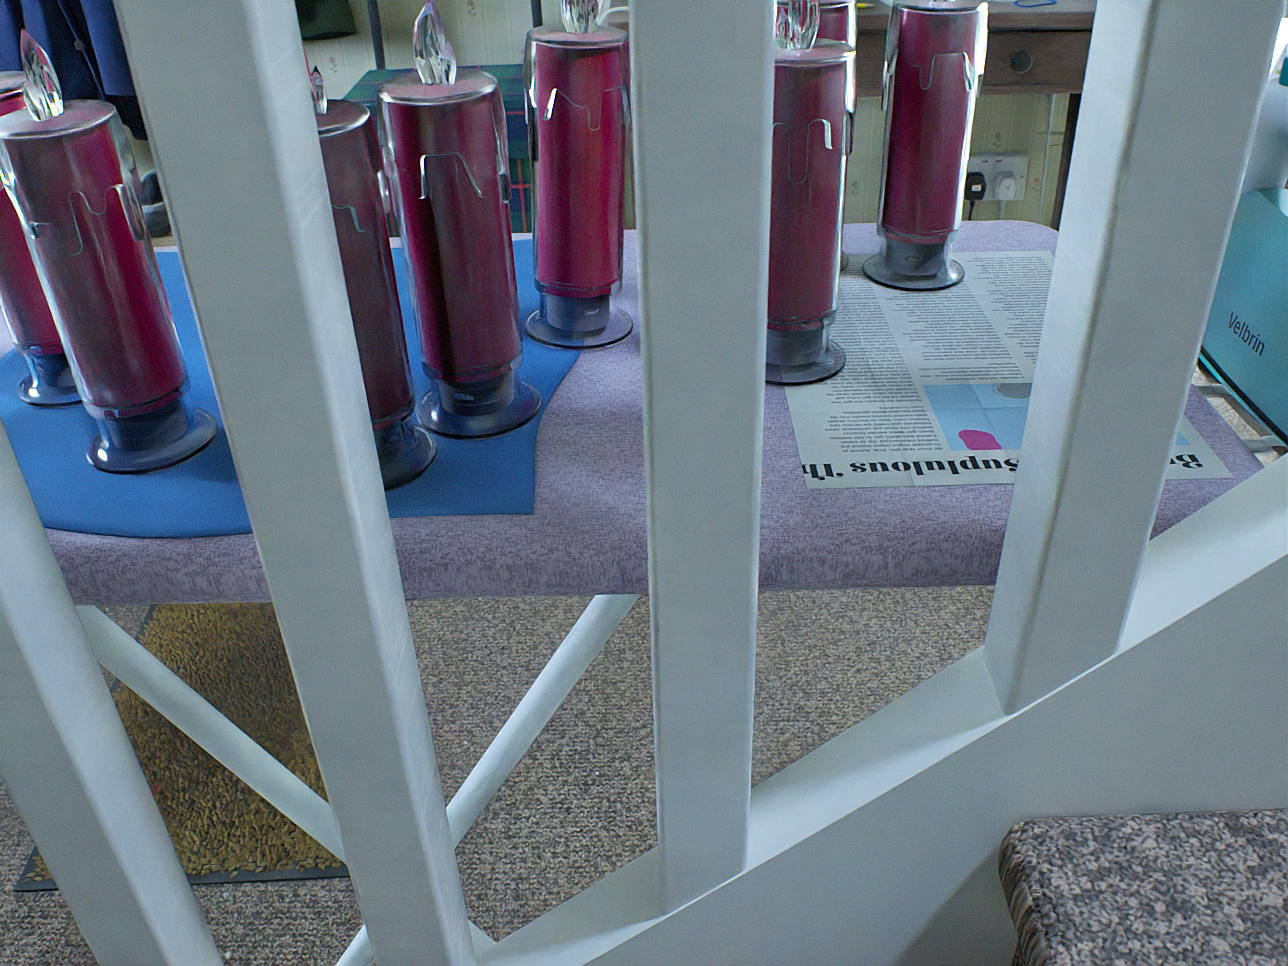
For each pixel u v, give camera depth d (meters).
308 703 0.348
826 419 0.473
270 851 1.334
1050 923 0.335
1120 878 0.344
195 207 0.259
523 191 1.801
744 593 0.323
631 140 1.752
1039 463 0.314
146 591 0.418
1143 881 0.343
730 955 0.419
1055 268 0.296
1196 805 0.373
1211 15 0.235
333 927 1.248
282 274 0.268
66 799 0.374
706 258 0.266
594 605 0.667
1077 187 0.278
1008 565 0.344
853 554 0.408
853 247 0.637
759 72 0.242
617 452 0.456
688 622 0.329
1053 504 0.306
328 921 1.255
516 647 1.642
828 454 0.449
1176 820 0.363
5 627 0.331
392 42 1.975
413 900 0.402
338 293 0.294
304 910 1.268
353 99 1.725
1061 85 1.716
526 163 1.776
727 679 0.341
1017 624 0.337
